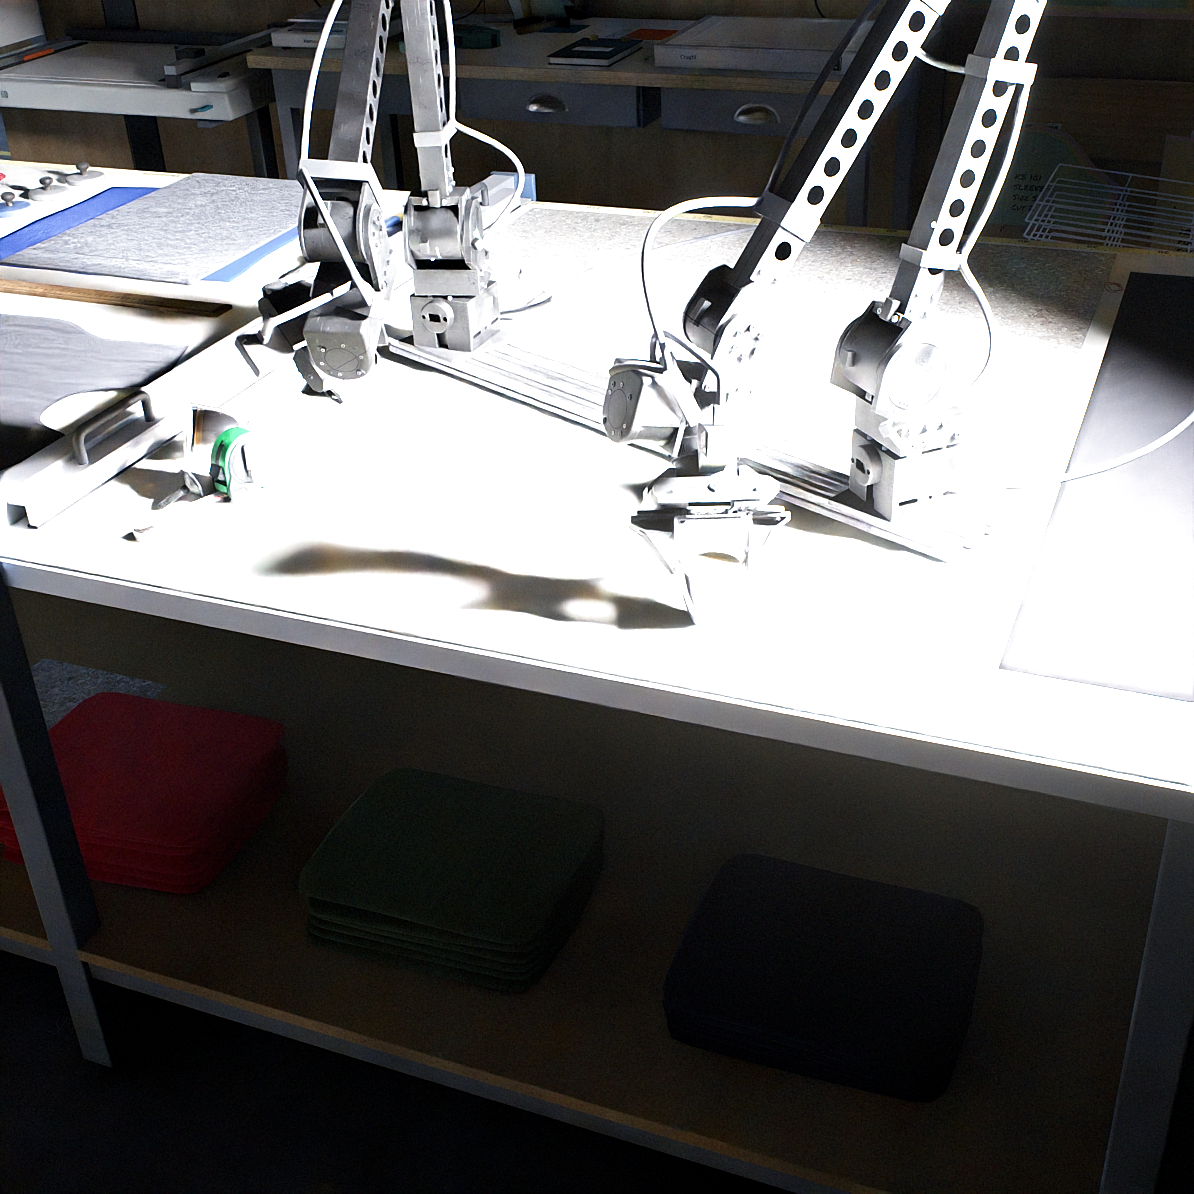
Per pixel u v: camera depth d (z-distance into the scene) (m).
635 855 2.107
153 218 2.585
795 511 1.584
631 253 2.325
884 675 1.316
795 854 2.095
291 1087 2.089
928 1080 1.699
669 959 1.932
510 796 2.089
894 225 3.811
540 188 4.232
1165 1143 1.440
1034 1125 1.688
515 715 2.408
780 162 1.337
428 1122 2.027
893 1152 1.665
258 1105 2.064
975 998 1.853
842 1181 1.640
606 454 1.721
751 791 2.218
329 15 1.521
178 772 2.131
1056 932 1.944
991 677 1.307
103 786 2.111
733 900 1.919
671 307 2.115
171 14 4.412
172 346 2.045
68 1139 2.028
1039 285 2.129
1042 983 1.870
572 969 1.924
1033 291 2.109
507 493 1.648
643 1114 1.723
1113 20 3.477
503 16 3.949
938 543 1.476
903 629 1.379
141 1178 1.969
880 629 1.380
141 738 2.205
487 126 4.202
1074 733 1.233
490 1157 1.975
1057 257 2.227
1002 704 1.272
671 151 4.034
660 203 4.117
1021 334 1.974
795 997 1.772
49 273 2.367
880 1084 1.718
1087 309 2.041
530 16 3.822
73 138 4.763
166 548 1.572
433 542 1.559
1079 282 2.132
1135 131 3.555
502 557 1.526
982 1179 1.630
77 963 2.009
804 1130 1.695
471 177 4.297
